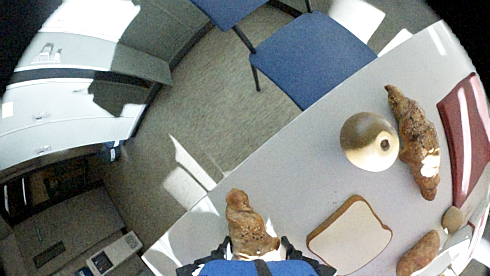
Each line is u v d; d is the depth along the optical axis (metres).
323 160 0.150
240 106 0.855
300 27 0.272
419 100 0.074
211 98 0.892
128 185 1.512
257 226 0.166
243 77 0.787
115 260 1.308
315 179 0.159
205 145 1.008
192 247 0.262
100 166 1.780
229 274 0.096
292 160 0.162
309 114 0.140
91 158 1.927
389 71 0.083
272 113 0.811
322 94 0.340
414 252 0.103
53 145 0.389
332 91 0.123
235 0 0.150
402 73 0.073
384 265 0.151
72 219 1.087
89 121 0.611
